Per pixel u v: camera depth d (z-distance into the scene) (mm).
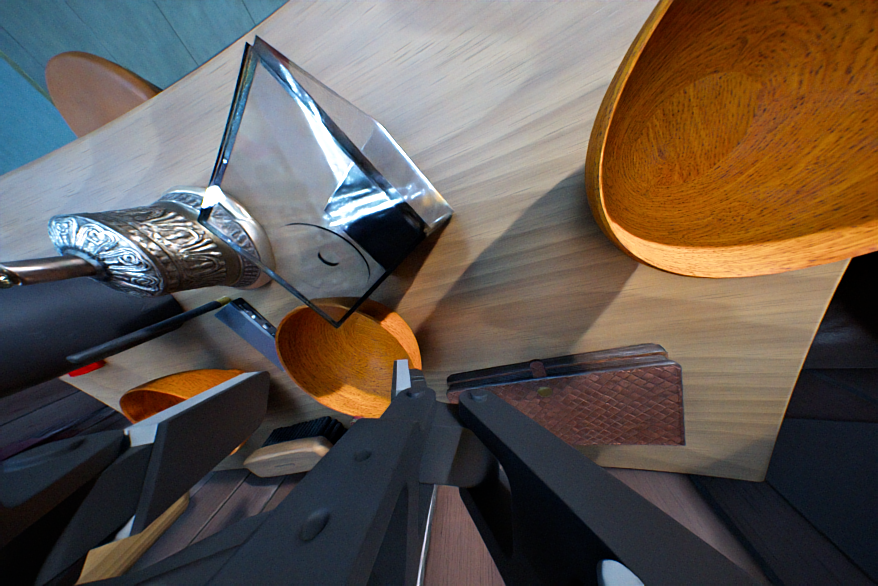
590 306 163
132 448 51
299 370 179
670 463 224
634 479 235
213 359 271
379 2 112
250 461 294
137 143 164
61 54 567
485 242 154
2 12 960
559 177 130
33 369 178
